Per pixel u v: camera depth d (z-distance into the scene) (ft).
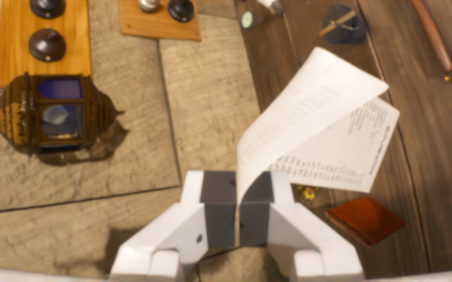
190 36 2.136
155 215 1.723
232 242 0.291
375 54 1.565
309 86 0.322
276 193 0.274
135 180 1.735
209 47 2.235
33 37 1.470
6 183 1.356
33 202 1.414
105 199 1.617
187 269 0.267
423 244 1.391
